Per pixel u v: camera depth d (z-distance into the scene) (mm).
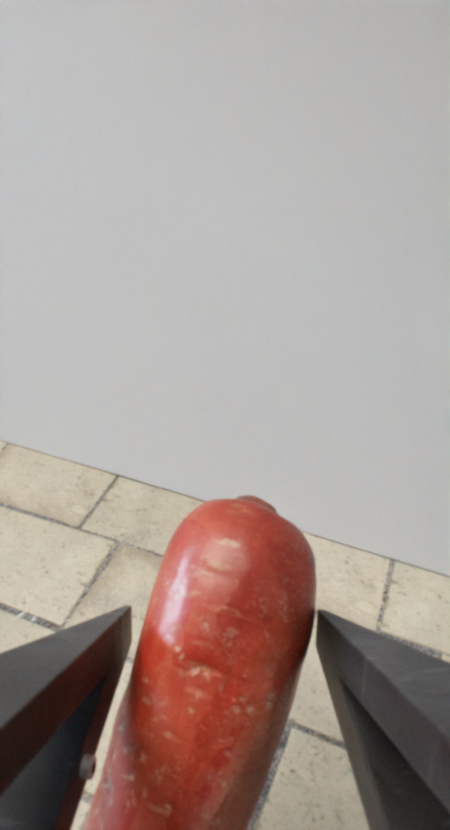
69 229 245
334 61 170
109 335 272
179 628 117
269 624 117
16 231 258
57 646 104
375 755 102
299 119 184
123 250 241
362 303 212
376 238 197
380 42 163
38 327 289
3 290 283
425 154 176
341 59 169
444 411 226
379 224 193
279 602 118
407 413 233
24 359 307
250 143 195
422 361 217
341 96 175
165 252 233
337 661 119
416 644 250
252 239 215
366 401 237
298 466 274
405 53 162
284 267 216
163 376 274
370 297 210
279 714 117
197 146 202
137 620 261
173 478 317
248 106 188
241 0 170
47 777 98
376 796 95
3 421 349
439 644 250
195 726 110
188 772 108
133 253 239
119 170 220
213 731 110
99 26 191
